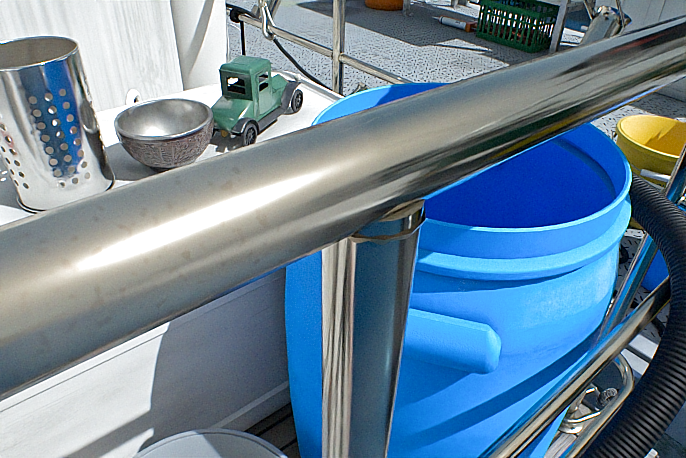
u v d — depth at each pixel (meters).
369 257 0.119
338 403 0.157
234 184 0.088
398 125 0.109
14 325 0.068
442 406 0.487
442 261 0.414
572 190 0.638
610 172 0.531
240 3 3.625
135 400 0.699
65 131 0.571
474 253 0.412
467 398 0.479
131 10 0.967
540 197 0.699
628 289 0.751
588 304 0.465
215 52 1.320
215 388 0.799
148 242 0.078
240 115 0.734
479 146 0.121
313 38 2.950
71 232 0.075
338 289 0.129
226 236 0.085
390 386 0.154
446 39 3.011
